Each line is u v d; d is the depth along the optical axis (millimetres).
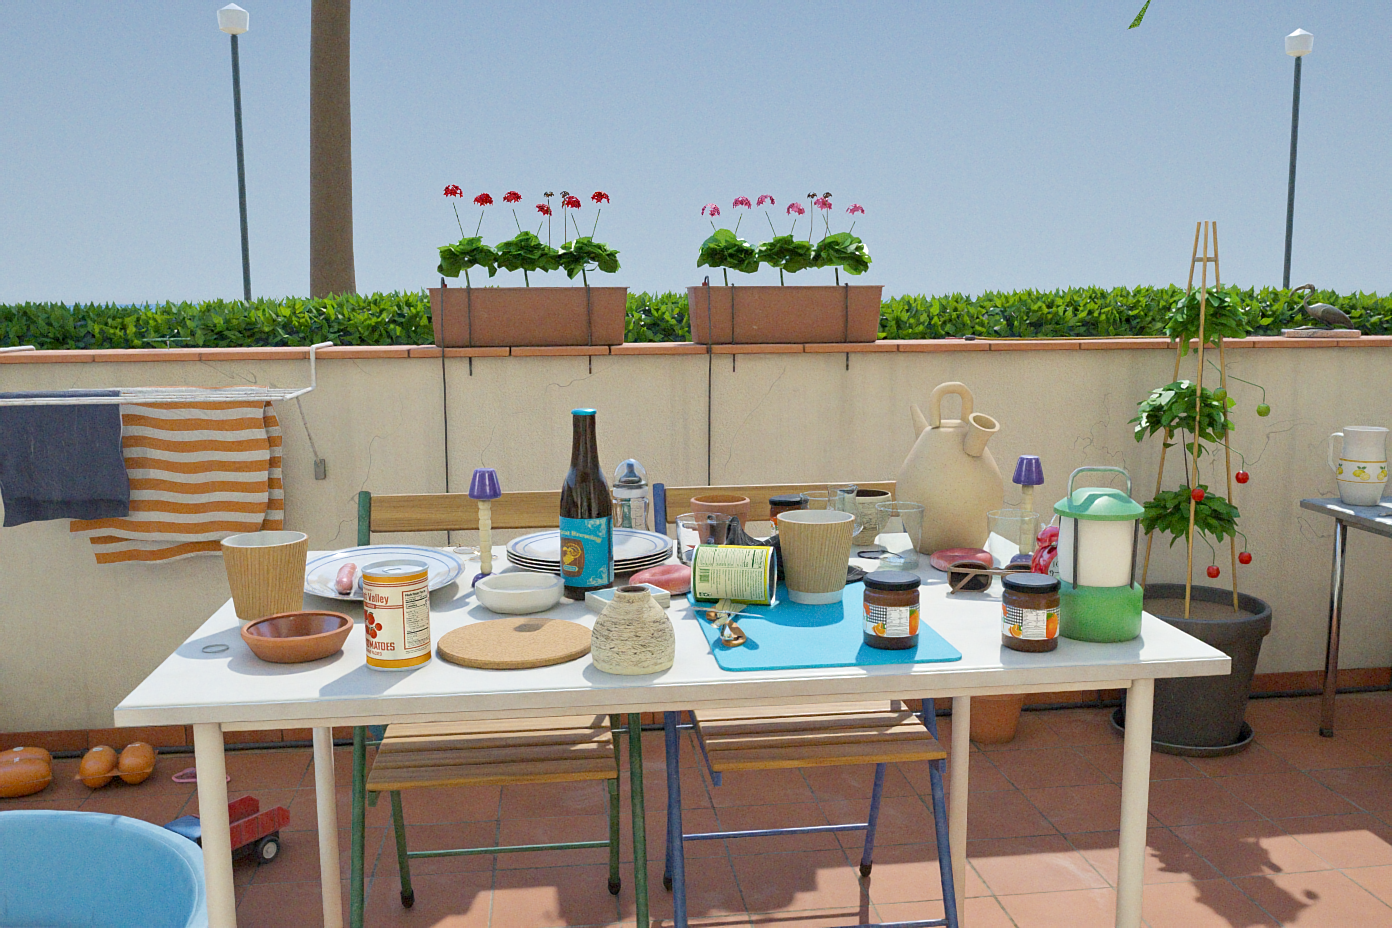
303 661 1341
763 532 3177
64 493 2736
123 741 3034
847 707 2011
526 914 2245
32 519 2770
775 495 2108
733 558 1552
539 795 2787
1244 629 2911
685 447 3120
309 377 2978
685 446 3119
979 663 1325
